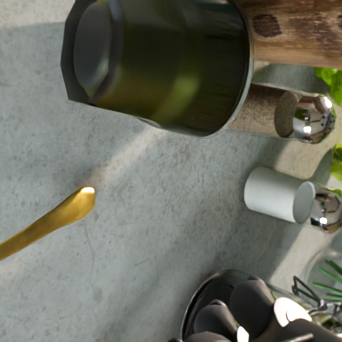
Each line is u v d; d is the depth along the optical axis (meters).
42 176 0.347
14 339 0.356
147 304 0.431
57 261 0.367
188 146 0.429
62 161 0.355
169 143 0.415
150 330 0.439
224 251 0.482
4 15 0.312
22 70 0.325
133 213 0.404
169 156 0.417
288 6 0.345
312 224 0.434
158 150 0.409
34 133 0.338
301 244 0.564
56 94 0.343
